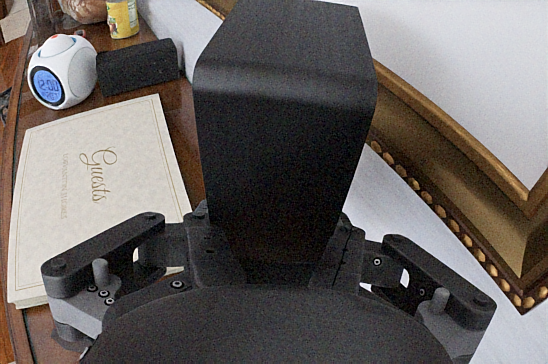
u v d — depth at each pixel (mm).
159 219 124
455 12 122
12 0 3515
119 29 708
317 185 102
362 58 85
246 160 98
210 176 105
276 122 86
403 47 158
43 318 295
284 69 79
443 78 144
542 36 89
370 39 176
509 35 103
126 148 442
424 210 220
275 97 80
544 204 109
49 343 277
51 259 83
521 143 117
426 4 133
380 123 176
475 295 83
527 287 119
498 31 107
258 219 119
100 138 453
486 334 190
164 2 600
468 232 145
